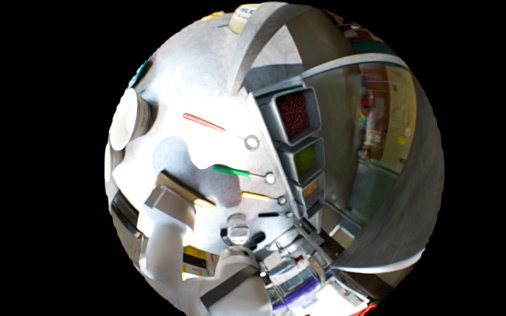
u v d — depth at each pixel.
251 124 0.231
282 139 0.219
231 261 0.108
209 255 1.170
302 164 0.301
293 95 0.192
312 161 0.322
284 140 0.214
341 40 0.868
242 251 0.137
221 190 0.257
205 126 0.173
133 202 0.111
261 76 0.188
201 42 0.077
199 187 0.221
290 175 0.304
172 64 0.074
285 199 0.392
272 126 0.220
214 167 0.214
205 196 0.238
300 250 1.163
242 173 0.257
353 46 1.042
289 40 0.156
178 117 0.141
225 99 0.178
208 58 0.113
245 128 0.228
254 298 0.052
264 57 0.165
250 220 0.361
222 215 0.289
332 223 5.637
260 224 0.402
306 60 0.912
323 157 0.291
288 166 0.279
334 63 0.137
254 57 0.066
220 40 0.096
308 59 0.913
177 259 0.089
